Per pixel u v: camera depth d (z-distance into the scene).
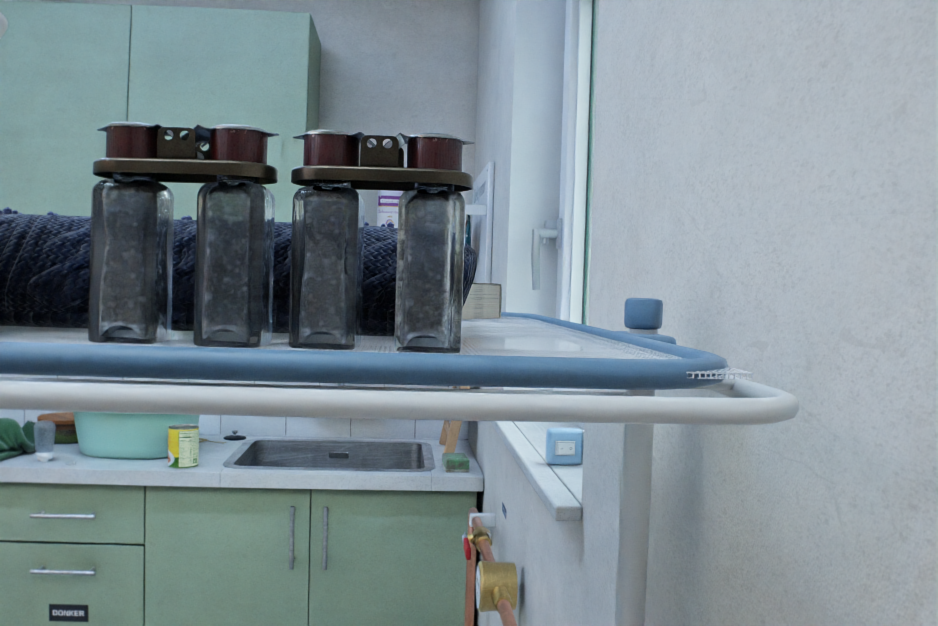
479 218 2.324
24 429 2.235
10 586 2.063
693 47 0.672
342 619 2.140
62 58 2.309
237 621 2.116
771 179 0.522
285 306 0.430
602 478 0.929
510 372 0.314
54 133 2.313
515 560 1.563
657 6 0.773
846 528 0.420
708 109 0.636
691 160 0.671
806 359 0.470
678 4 0.712
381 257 0.431
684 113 0.691
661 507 0.719
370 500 2.137
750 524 0.537
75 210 2.325
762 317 0.530
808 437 0.465
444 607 2.162
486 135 2.373
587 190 1.714
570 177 1.725
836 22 0.445
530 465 1.246
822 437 0.449
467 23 2.739
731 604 0.562
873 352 0.402
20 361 0.298
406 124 2.731
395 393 0.295
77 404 0.283
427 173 0.368
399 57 2.723
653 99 0.779
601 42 0.995
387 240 0.440
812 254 0.467
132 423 2.155
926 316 0.361
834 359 0.439
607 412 0.299
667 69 0.739
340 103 2.711
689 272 0.669
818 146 0.463
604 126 0.970
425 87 2.733
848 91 0.431
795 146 0.491
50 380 0.581
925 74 0.365
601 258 0.967
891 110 0.392
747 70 0.563
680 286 0.690
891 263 0.389
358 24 2.708
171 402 0.285
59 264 0.420
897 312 0.383
